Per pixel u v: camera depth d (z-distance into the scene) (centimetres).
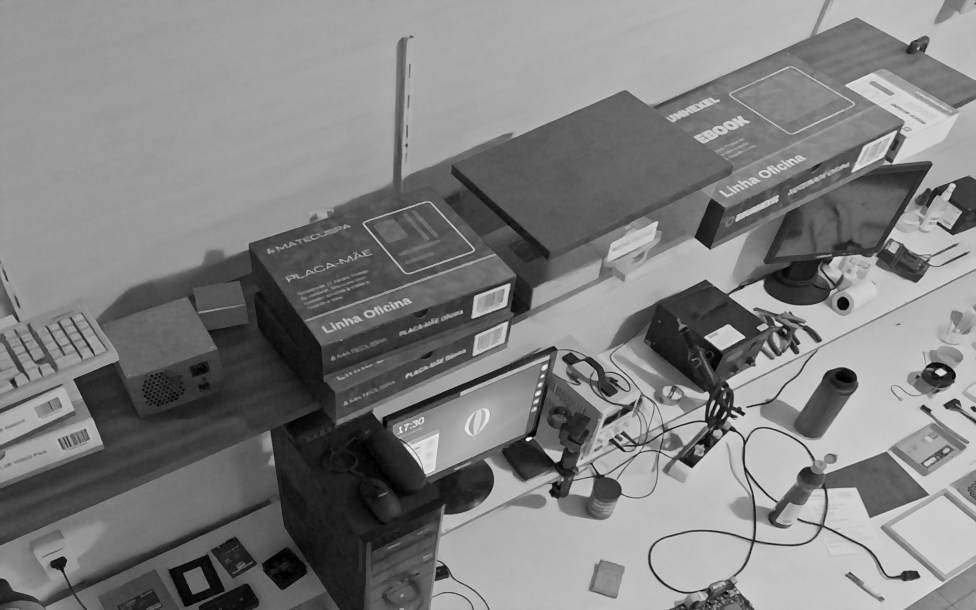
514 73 148.8
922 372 240.7
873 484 224.5
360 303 123.8
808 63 175.3
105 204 127.7
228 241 144.3
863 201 218.0
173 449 127.8
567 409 196.9
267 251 130.4
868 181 212.9
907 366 248.5
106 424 130.6
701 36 165.5
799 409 239.5
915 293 243.5
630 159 135.8
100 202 127.1
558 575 209.8
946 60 216.4
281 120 132.3
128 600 184.3
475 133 154.5
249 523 200.5
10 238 124.1
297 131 135.3
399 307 123.3
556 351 178.7
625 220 129.6
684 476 223.5
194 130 126.2
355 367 126.1
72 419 121.7
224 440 128.7
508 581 208.9
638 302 227.4
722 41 169.5
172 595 189.8
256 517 201.4
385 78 136.3
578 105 162.4
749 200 143.2
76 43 109.1
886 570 210.1
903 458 228.4
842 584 207.9
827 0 175.8
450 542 215.3
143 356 126.4
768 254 229.1
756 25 171.1
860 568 210.4
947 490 221.8
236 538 197.3
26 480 124.7
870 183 213.5
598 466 228.6
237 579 192.0
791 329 233.9
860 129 149.5
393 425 170.4
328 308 123.2
